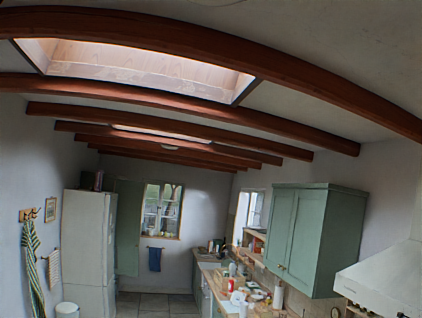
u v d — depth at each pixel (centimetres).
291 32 66.3
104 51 82.5
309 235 173.1
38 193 141.2
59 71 69.6
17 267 108.8
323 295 168.2
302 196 183.9
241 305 214.2
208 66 117.9
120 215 295.2
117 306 321.8
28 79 60.3
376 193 172.9
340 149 180.7
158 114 155.8
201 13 54.8
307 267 171.7
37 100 95.7
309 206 176.5
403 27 57.3
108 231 247.5
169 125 167.0
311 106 129.4
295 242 187.5
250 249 299.1
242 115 138.7
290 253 191.4
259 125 145.6
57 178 179.7
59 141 166.8
